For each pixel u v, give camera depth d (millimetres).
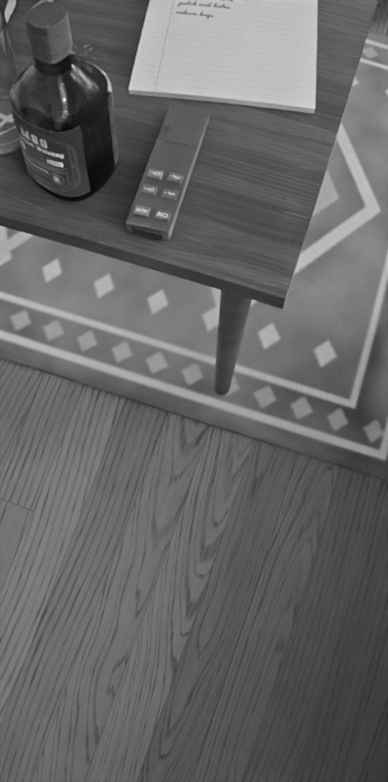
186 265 742
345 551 1079
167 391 1167
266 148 801
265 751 966
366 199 1317
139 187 759
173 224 752
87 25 874
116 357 1188
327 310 1227
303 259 1264
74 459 1127
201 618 1039
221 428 1149
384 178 1337
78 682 1000
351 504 1107
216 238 755
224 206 770
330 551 1079
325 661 1017
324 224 1293
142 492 1110
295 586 1059
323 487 1117
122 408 1160
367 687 1002
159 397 1163
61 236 763
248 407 1159
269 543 1084
